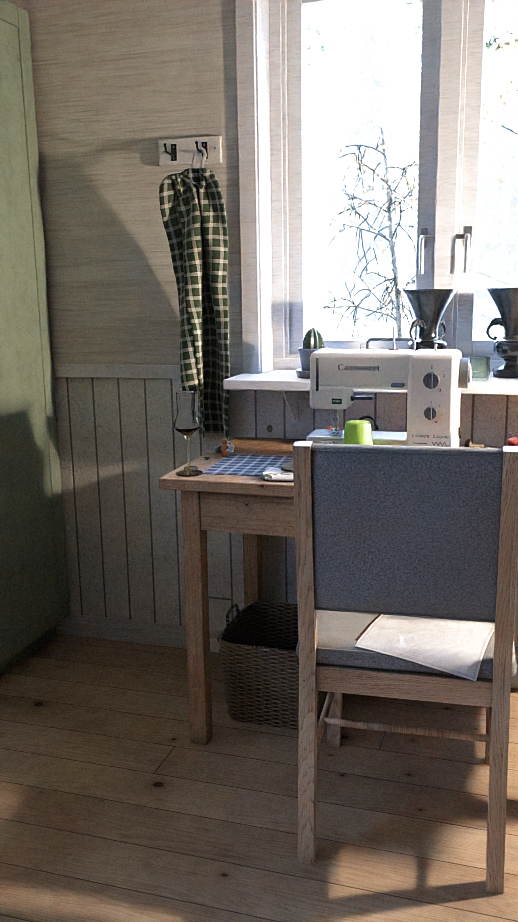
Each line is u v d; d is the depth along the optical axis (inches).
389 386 84.33
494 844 68.26
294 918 66.33
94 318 110.25
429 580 65.60
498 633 65.49
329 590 67.86
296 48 101.71
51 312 111.96
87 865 72.81
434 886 69.55
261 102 99.55
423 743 90.84
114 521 115.45
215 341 104.56
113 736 93.40
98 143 105.30
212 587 112.95
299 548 67.17
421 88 98.42
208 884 70.21
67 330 111.78
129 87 102.69
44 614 113.62
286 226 105.52
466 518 63.18
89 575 118.41
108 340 110.28
